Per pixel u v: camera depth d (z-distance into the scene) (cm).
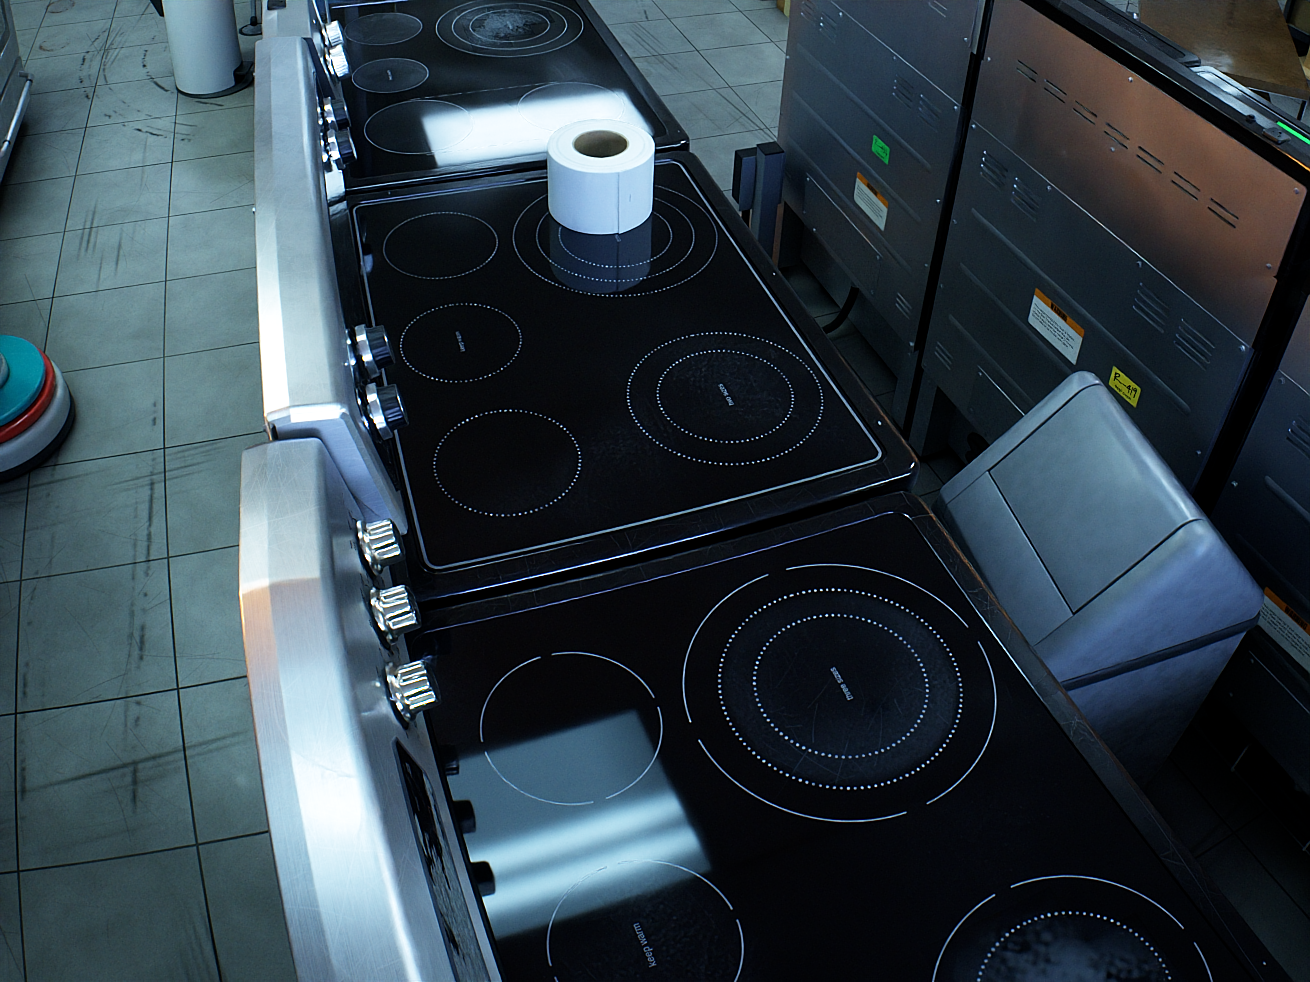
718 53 426.2
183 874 128.0
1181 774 169.6
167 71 362.6
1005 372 202.7
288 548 65.2
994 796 81.4
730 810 78.2
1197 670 135.7
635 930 67.4
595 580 98.5
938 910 71.3
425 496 104.8
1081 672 123.4
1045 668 94.1
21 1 401.8
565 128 156.3
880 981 65.5
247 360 239.5
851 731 86.6
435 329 128.8
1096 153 172.8
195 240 277.7
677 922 68.5
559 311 135.4
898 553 106.2
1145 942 68.7
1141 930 69.8
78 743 142.8
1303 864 151.4
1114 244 171.2
